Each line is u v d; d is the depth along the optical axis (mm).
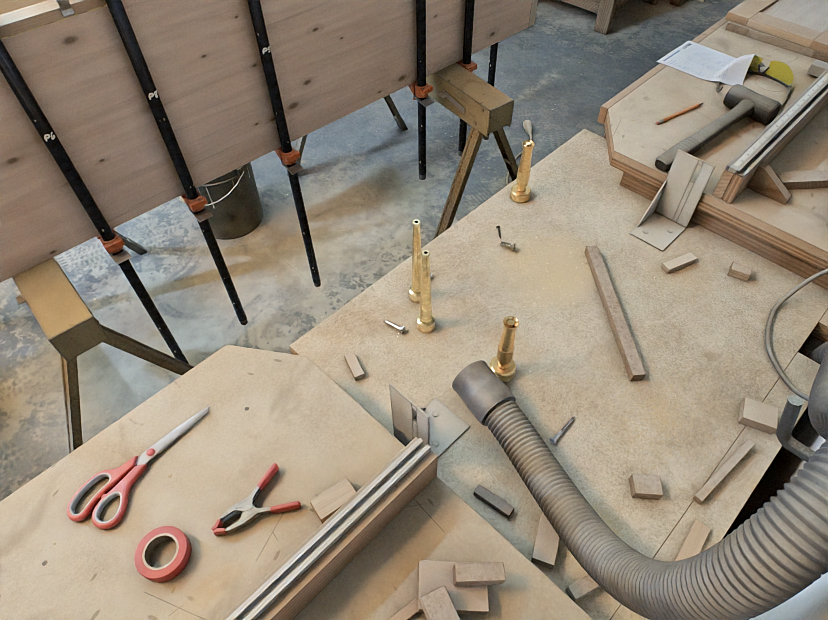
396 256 2253
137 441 809
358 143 2724
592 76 3061
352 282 2171
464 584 657
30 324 2074
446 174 2566
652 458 874
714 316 1042
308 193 2502
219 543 719
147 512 745
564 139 2713
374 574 693
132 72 1171
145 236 2351
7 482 1700
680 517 817
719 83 1364
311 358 1001
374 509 681
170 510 746
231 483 768
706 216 1168
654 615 552
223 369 882
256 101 1402
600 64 3137
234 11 1238
